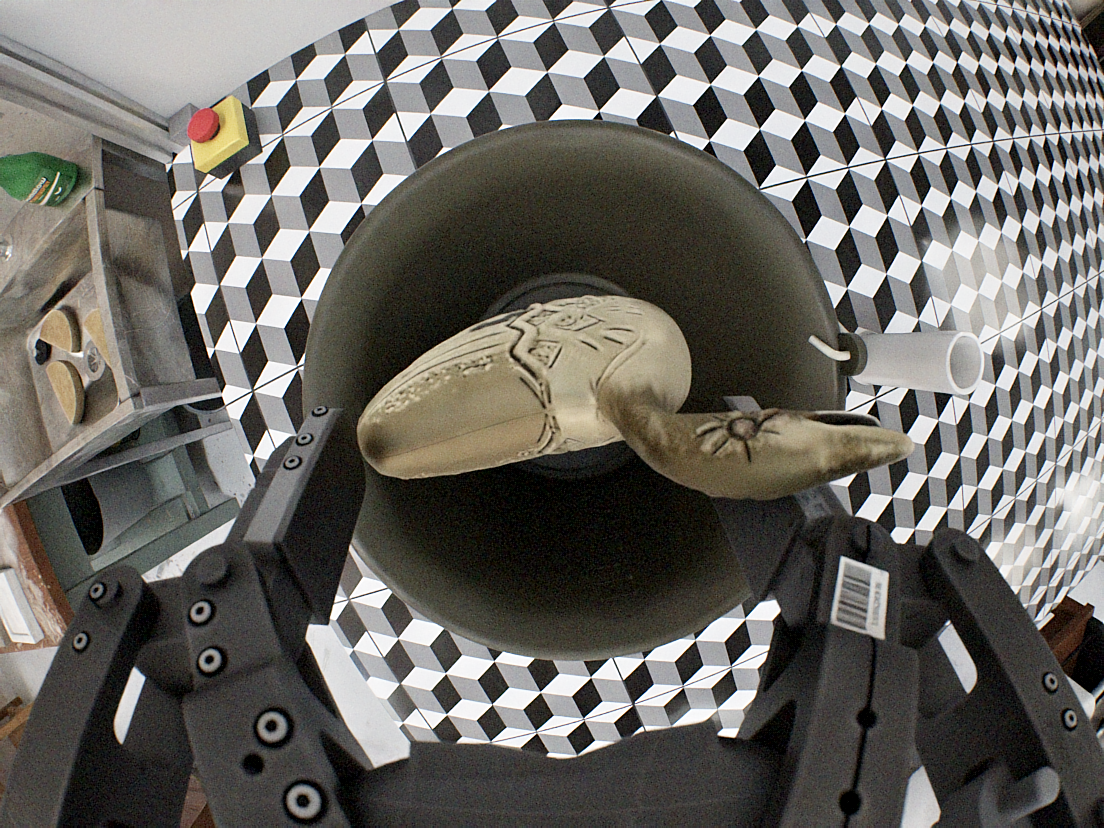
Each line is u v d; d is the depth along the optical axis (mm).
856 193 460
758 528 77
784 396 288
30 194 327
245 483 1324
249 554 54
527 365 96
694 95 443
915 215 463
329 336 248
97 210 403
